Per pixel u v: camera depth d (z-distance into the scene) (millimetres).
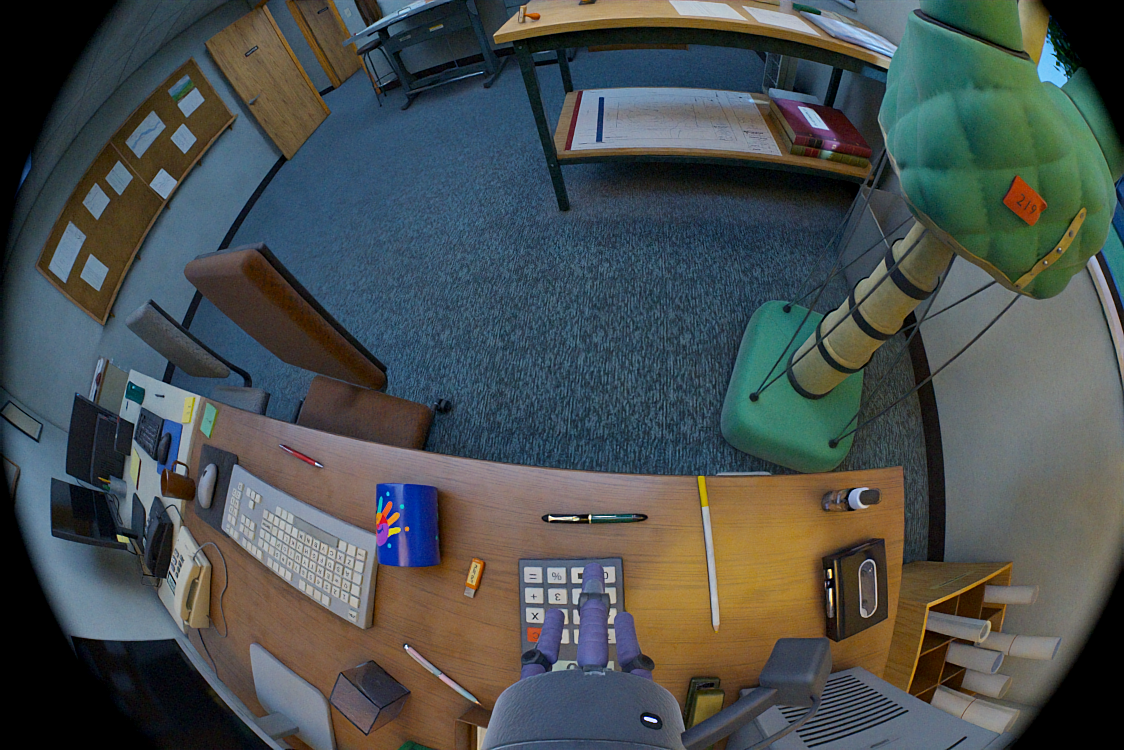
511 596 374
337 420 834
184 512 502
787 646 93
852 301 620
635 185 1635
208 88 1493
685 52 2358
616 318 1349
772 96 1348
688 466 1094
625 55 2417
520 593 364
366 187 2098
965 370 736
